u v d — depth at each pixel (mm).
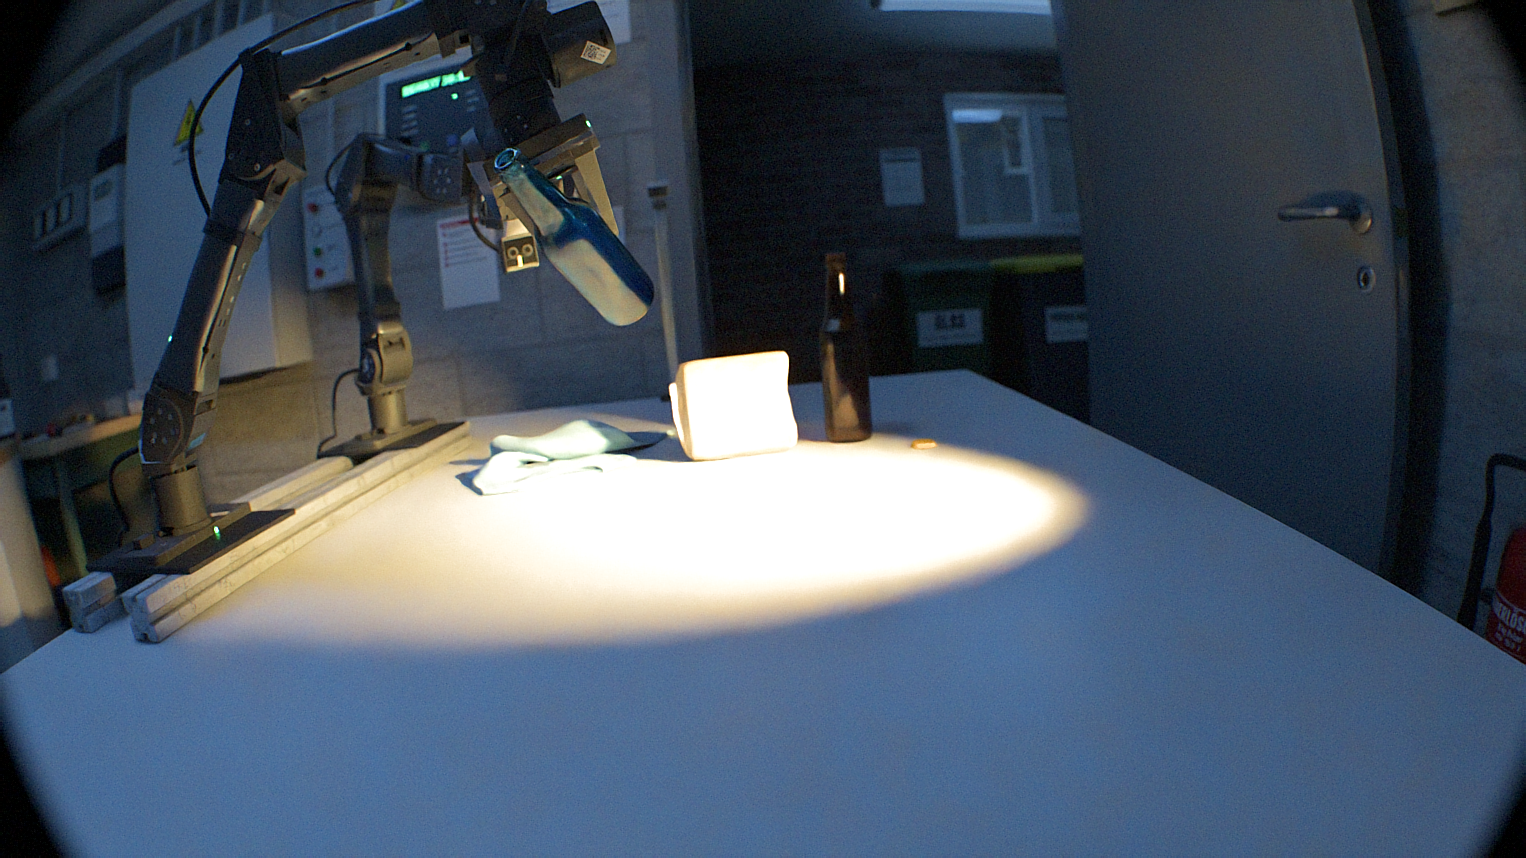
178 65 1352
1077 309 3236
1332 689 279
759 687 387
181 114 1381
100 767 254
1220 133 1017
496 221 703
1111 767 275
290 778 290
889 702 359
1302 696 283
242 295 1478
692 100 1616
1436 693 240
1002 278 3419
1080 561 502
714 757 325
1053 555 520
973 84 3795
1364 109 655
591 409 1467
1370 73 623
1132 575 464
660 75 1547
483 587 557
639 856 257
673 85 1552
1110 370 1611
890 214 3937
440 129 1482
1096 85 1433
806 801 287
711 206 3935
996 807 266
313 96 552
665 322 1465
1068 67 1682
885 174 3894
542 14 582
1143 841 225
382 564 621
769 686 387
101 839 198
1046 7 2679
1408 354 690
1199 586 428
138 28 1367
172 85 1362
